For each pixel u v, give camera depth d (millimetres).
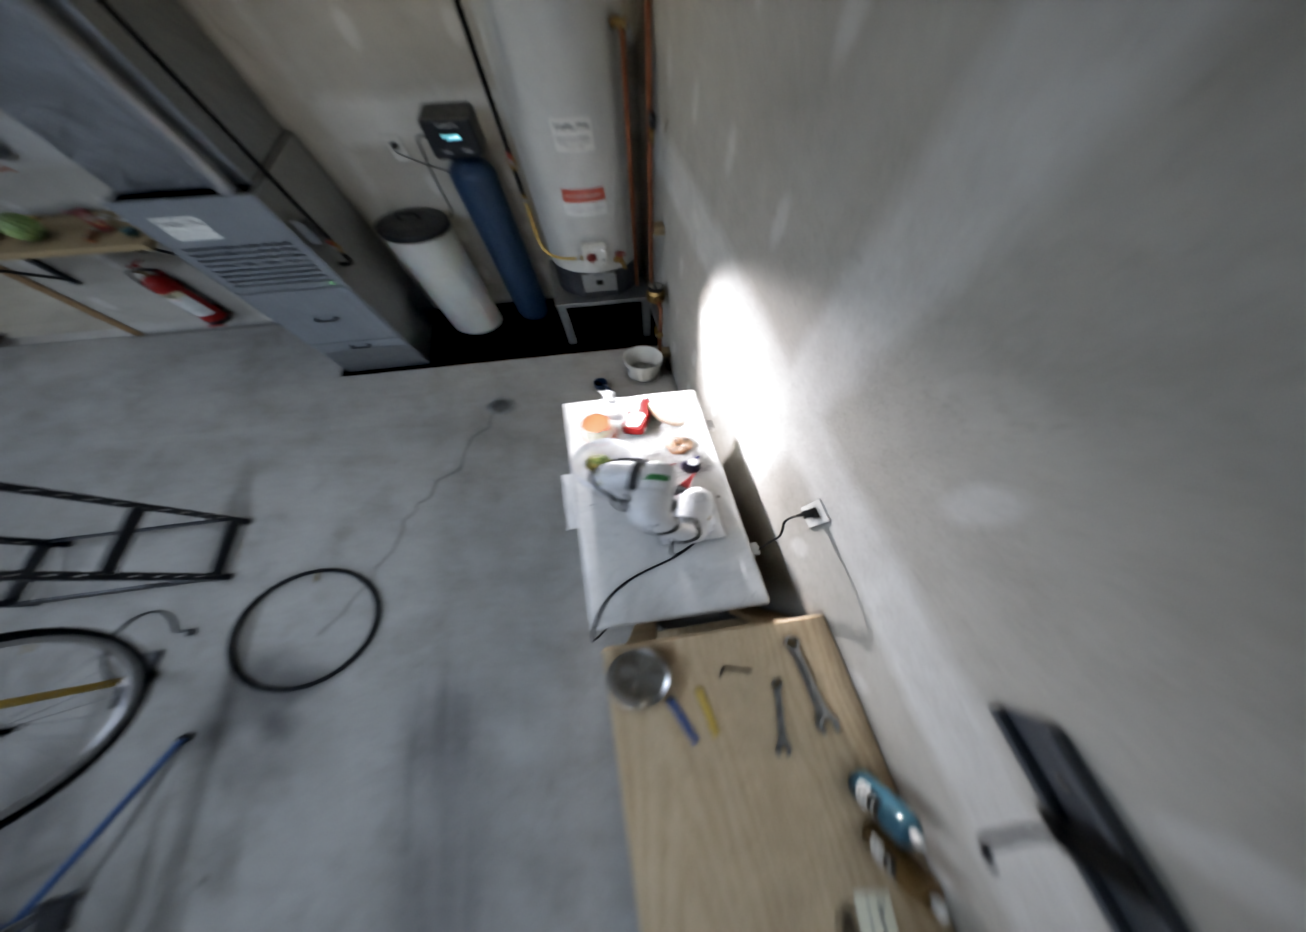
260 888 1289
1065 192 308
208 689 1580
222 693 1573
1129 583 321
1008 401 388
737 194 918
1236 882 295
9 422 2263
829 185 586
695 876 707
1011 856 513
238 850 1336
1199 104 235
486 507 1995
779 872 710
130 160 1316
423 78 1575
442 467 2115
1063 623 381
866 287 554
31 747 1481
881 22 439
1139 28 252
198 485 2056
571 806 1397
